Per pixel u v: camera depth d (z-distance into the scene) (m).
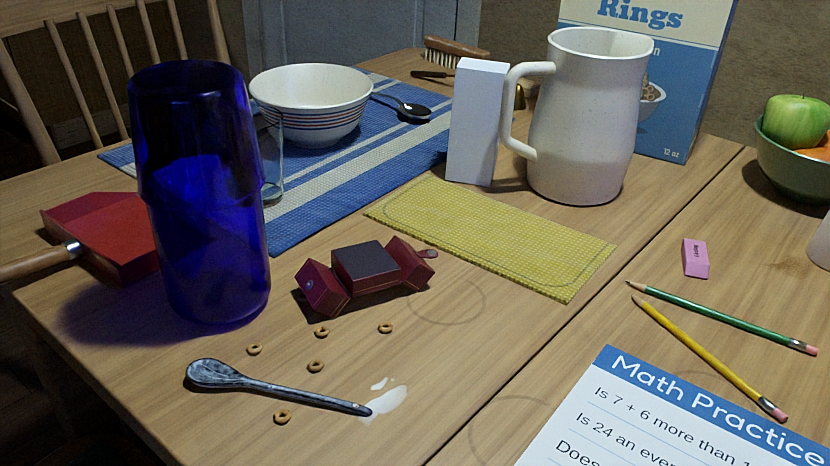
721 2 0.713
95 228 0.652
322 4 1.965
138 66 2.523
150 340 0.524
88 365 0.498
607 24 0.787
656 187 0.771
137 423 0.460
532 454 0.440
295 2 2.041
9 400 1.415
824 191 0.707
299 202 0.706
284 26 2.133
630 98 0.665
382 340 0.534
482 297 0.586
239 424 0.457
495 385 0.497
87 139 2.479
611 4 0.774
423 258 0.633
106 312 0.550
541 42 1.525
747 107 1.286
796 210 0.737
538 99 0.712
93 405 0.827
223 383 0.477
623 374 0.506
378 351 0.523
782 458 0.444
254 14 2.169
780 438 0.459
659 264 0.639
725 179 0.794
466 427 0.462
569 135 0.681
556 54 0.660
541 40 1.523
